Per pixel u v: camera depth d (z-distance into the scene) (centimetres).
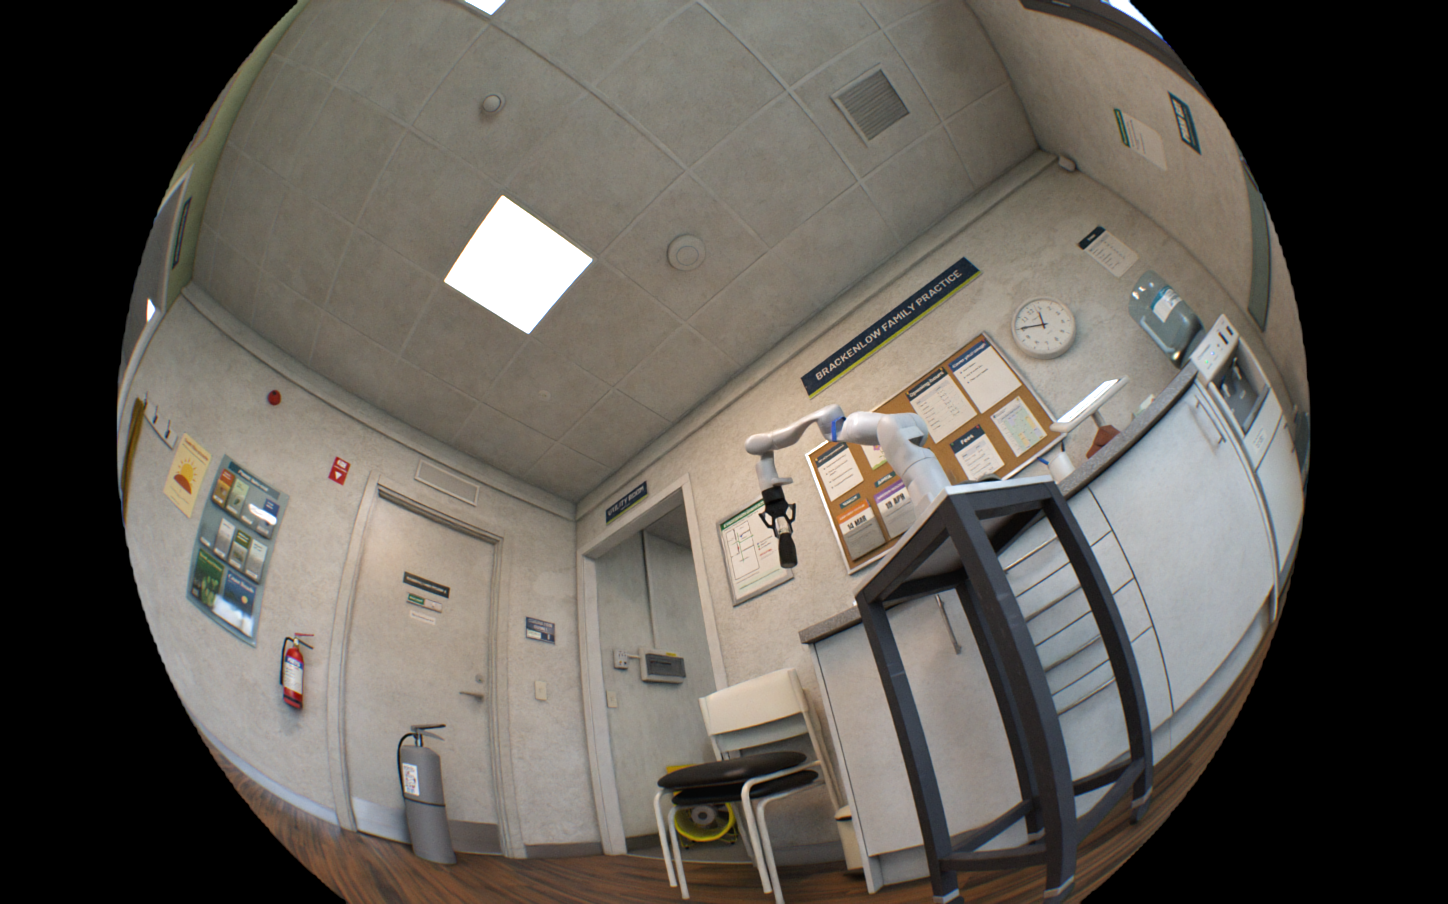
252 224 118.5
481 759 167.8
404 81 111.3
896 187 195.5
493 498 280.0
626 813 198.6
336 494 184.4
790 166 183.5
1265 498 35.1
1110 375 120.1
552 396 260.8
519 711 201.8
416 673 173.0
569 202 179.6
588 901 79.4
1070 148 142.6
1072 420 100.2
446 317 206.7
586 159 166.4
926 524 67.6
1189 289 93.2
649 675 283.5
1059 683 67.5
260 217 119.3
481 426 266.7
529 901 69.1
